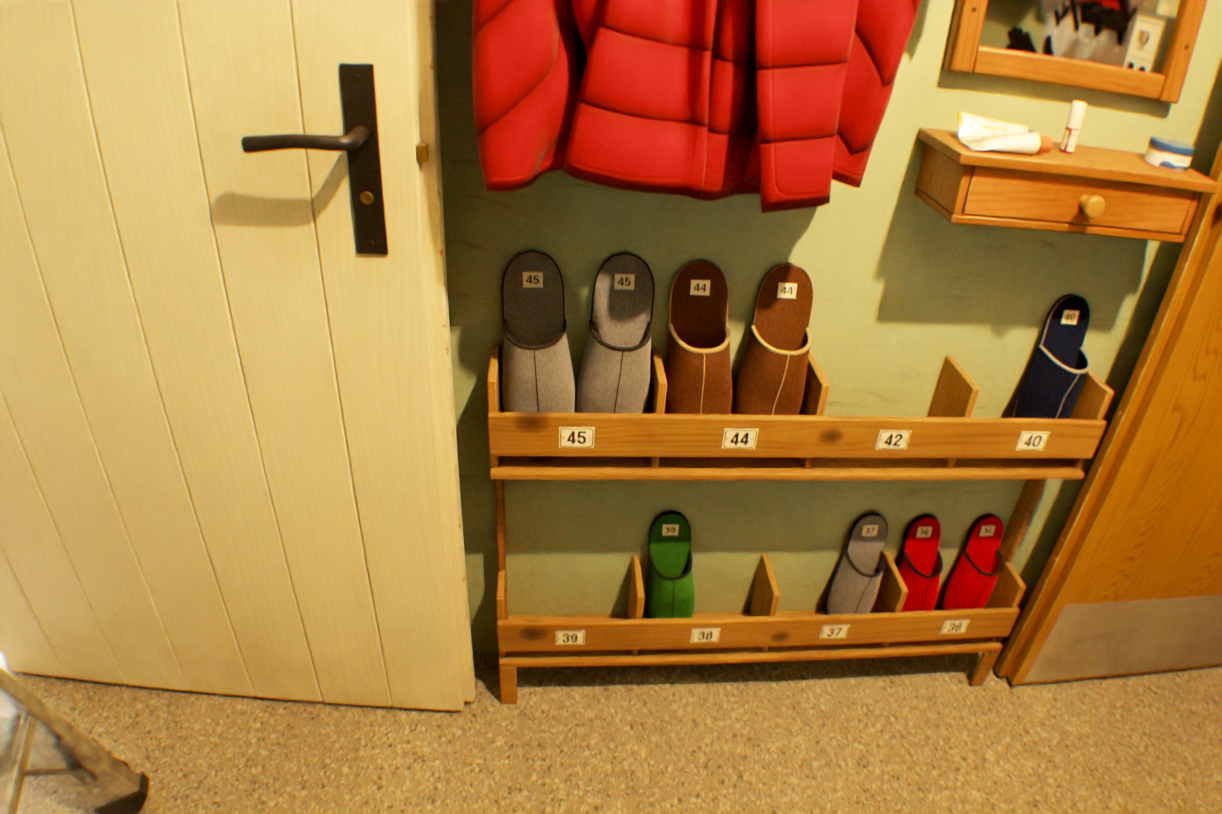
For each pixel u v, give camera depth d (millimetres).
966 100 1020
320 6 789
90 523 1184
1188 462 1240
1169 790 1338
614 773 1353
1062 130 1048
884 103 844
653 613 1422
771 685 1532
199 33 798
